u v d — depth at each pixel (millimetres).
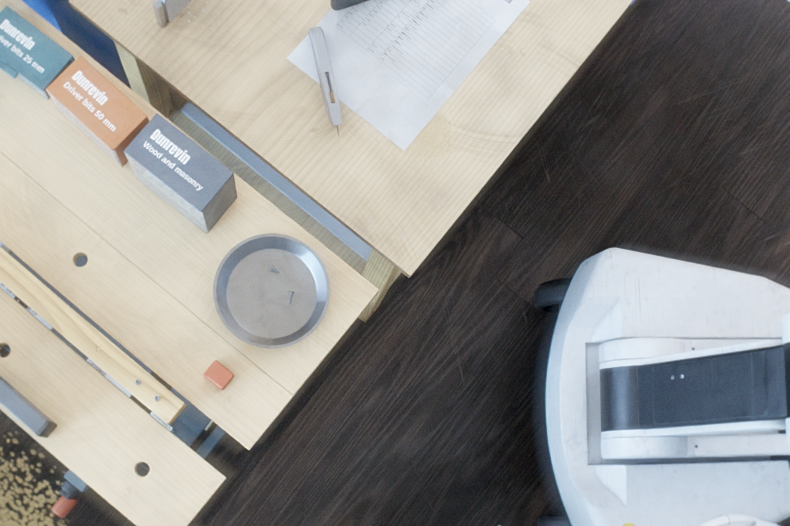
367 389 2257
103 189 1475
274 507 2194
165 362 1439
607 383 1885
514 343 2305
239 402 1439
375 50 1569
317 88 1551
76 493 1428
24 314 1433
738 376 1645
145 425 1422
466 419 2265
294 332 1450
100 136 1405
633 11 2477
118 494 1401
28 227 1455
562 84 1588
